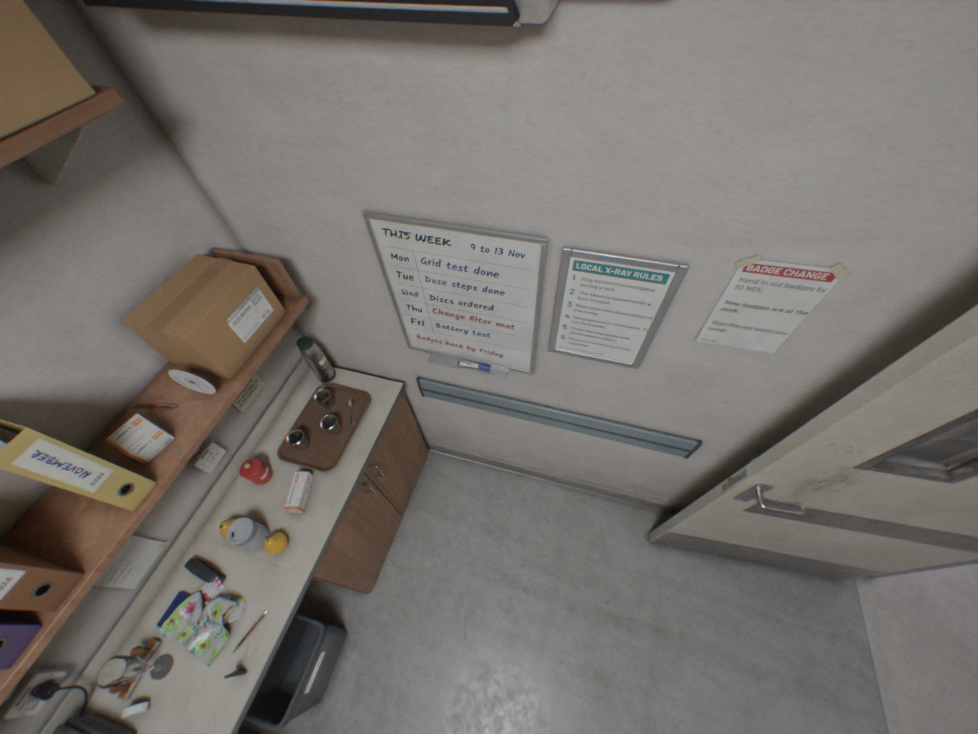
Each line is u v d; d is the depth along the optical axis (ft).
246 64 2.815
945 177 2.230
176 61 2.948
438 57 2.440
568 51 2.235
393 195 3.370
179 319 3.393
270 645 4.087
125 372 3.634
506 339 4.518
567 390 5.090
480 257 3.620
